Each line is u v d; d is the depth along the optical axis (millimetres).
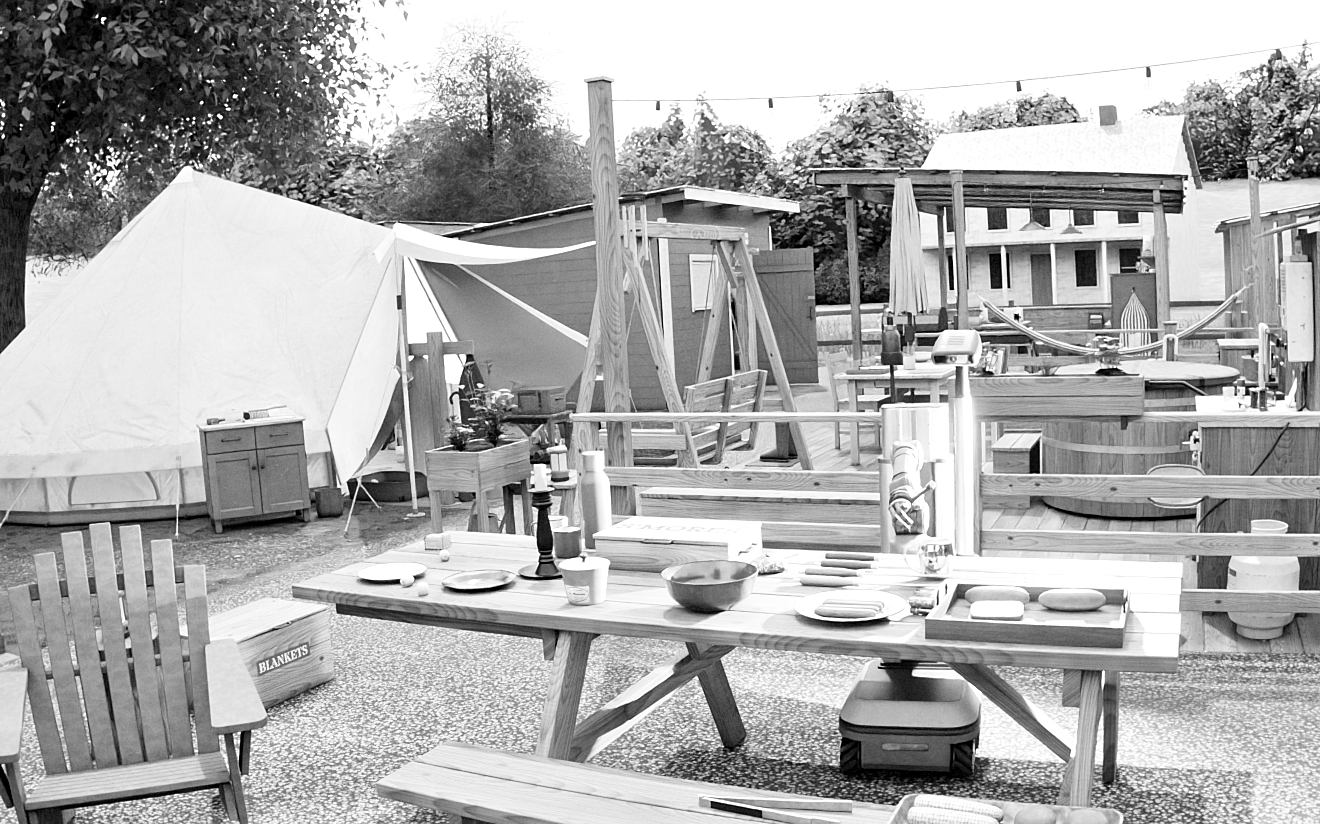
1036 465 7547
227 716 2544
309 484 8768
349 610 3136
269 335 9396
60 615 2987
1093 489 4285
